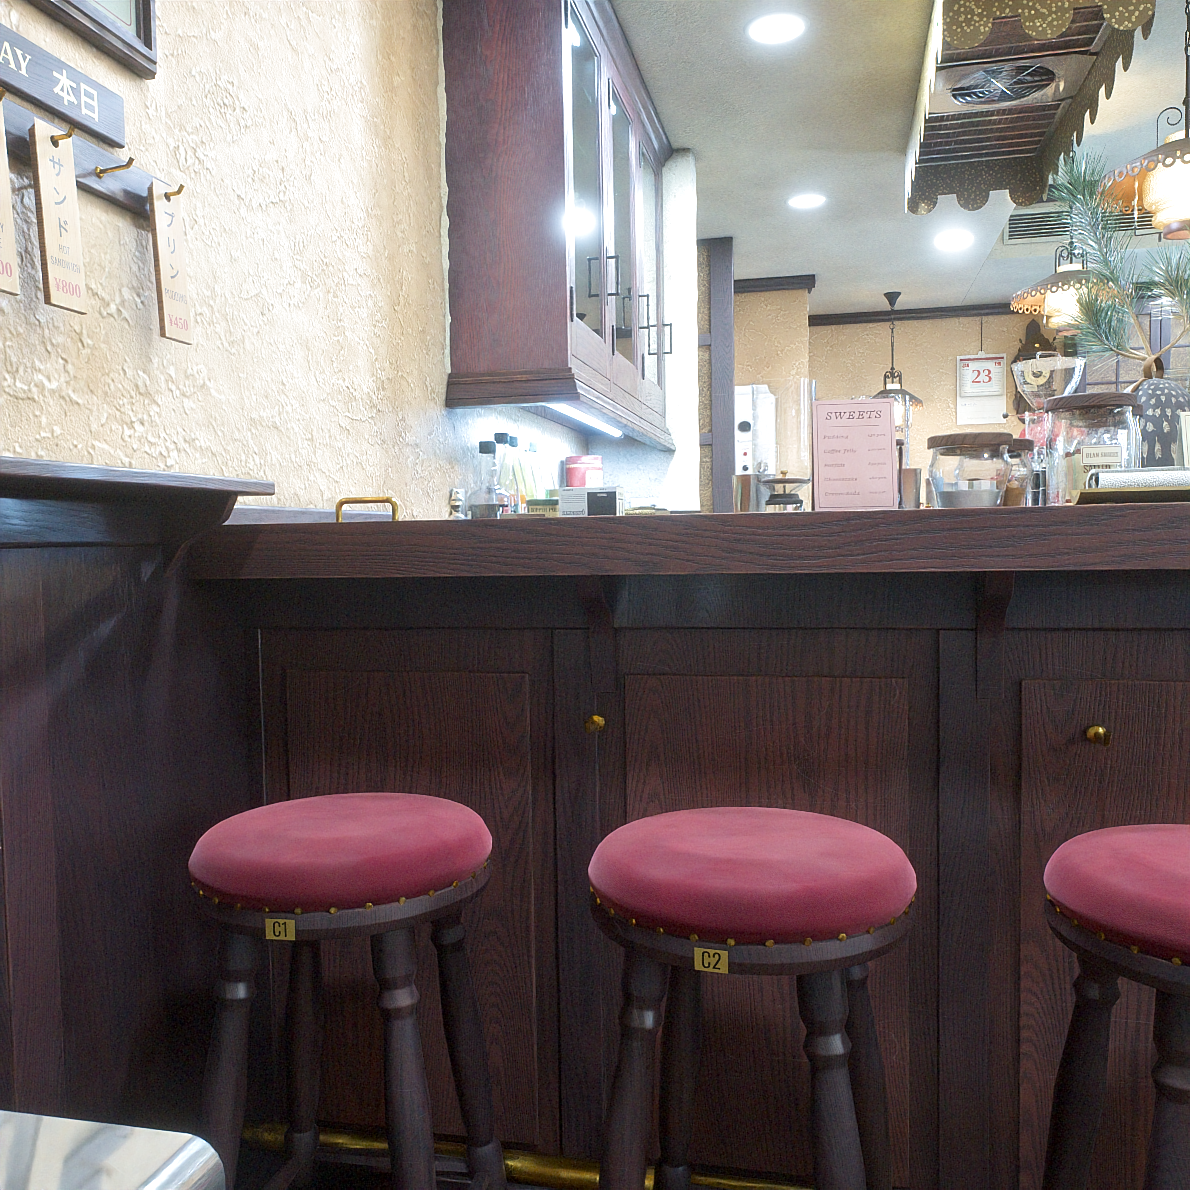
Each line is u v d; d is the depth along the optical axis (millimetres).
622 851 1055
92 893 1198
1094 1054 1078
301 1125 1328
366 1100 1510
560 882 1422
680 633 1377
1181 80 3829
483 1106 1284
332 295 1804
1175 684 1240
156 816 1312
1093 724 1263
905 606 1297
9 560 1076
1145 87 3884
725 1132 1394
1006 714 1291
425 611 1440
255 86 1564
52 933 1133
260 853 1069
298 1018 1295
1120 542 1123
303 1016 1296
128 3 1258
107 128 1222
